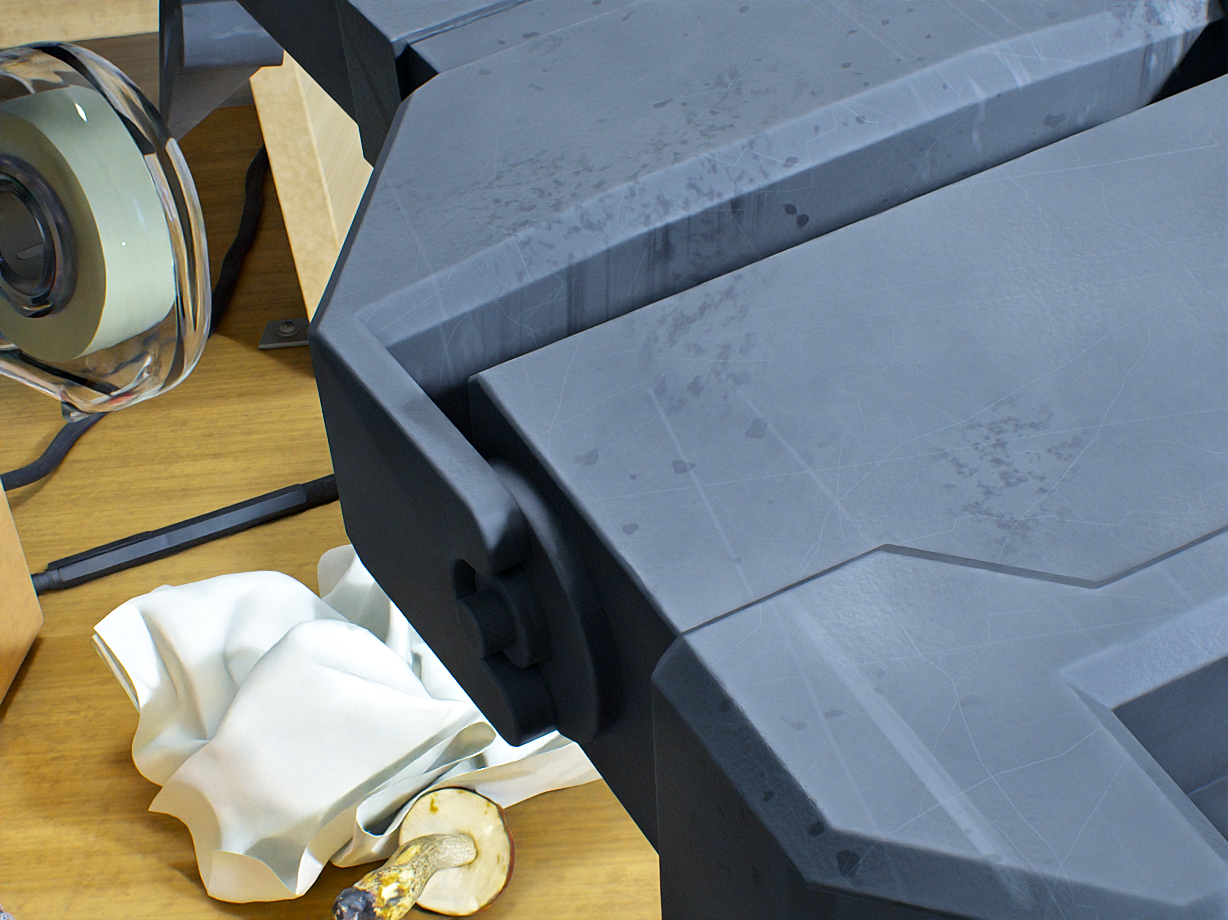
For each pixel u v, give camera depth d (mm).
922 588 265
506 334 313
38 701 1063
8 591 1064
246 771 929
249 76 684
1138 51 332
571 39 337
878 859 248
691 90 327
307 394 1204
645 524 277
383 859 962
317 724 920
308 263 1183
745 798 255
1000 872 246
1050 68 329
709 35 335
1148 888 244
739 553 274
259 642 993
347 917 887
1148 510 276
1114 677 260
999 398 286
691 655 262
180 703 985
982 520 276
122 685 1001
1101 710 258
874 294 296
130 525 1147
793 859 251
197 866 974
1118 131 310
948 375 288
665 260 317
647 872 936
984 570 266
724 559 274
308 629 926
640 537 276
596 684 285
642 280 317
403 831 940
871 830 249
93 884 975
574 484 281
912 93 325
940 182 329
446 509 289
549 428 285
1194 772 272
